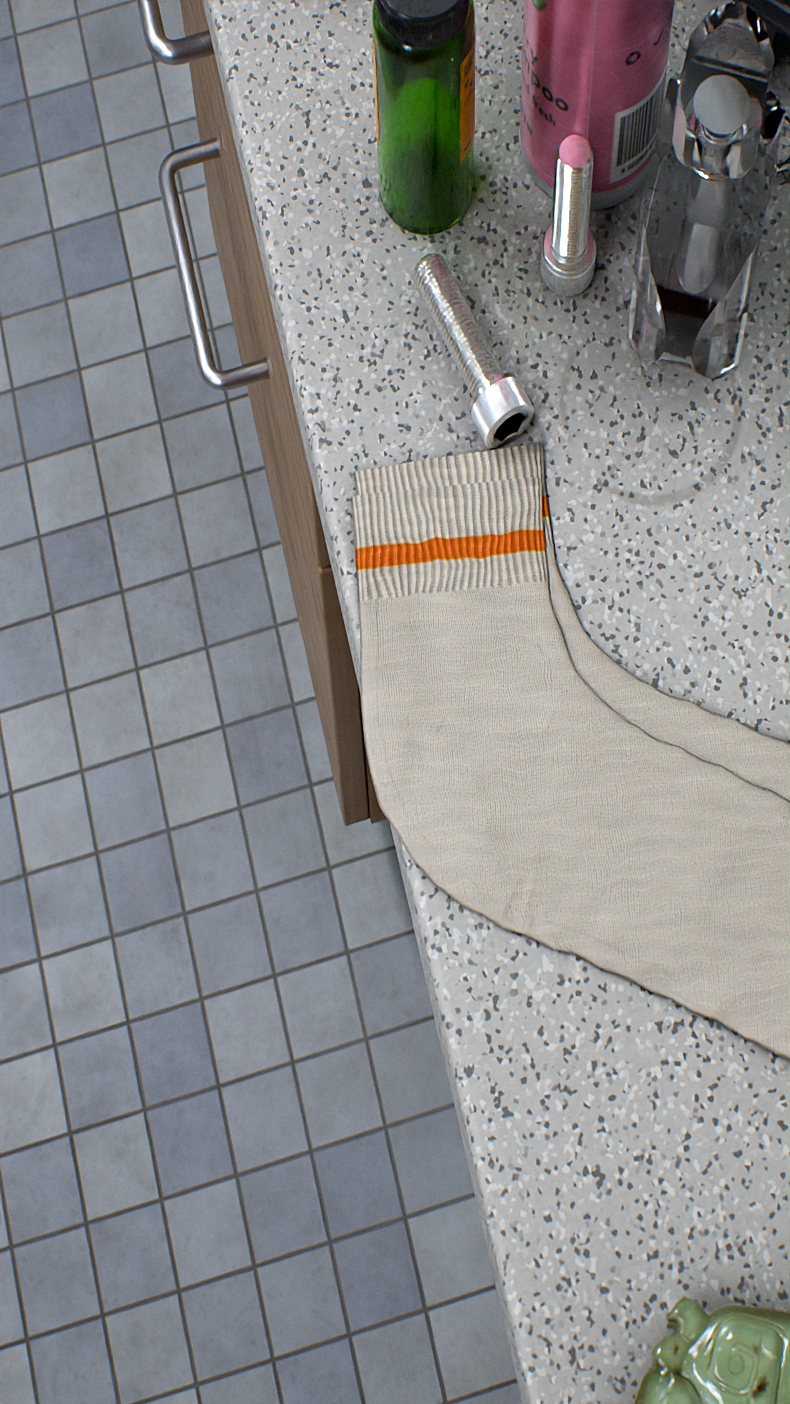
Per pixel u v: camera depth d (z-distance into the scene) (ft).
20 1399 5.082
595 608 2.546
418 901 2.449
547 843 2.445
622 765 2.469
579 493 2.591
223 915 5.426
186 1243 5.183
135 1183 5.230
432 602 2.538
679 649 2.527
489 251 2.694
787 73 2.760
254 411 5.359
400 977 5.365
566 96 2.551
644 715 2.493
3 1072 5.321
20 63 6.207
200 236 6.015
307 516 4.168
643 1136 2.357
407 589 2.543
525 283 2.679
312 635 4.819
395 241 2.702
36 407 5.870
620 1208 2.335
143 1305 5.141
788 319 2.653
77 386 5.886
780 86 2.755
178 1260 5.171
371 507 2.577
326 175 2.734
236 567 5.710
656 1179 2.343
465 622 2.529
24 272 5.998
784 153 2.725
